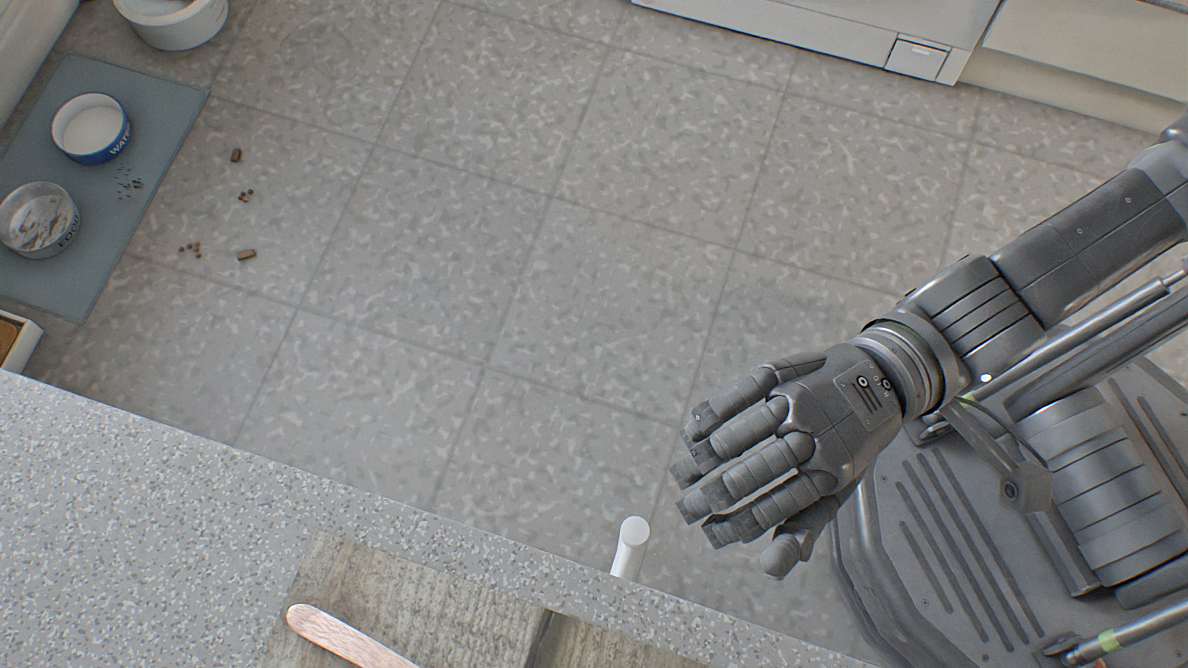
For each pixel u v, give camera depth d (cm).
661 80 190.0
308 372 170.1
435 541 68.9
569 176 183.0
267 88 190.5
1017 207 179.3
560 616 66.7
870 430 58.0
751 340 171.1
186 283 176.3
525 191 182.0
